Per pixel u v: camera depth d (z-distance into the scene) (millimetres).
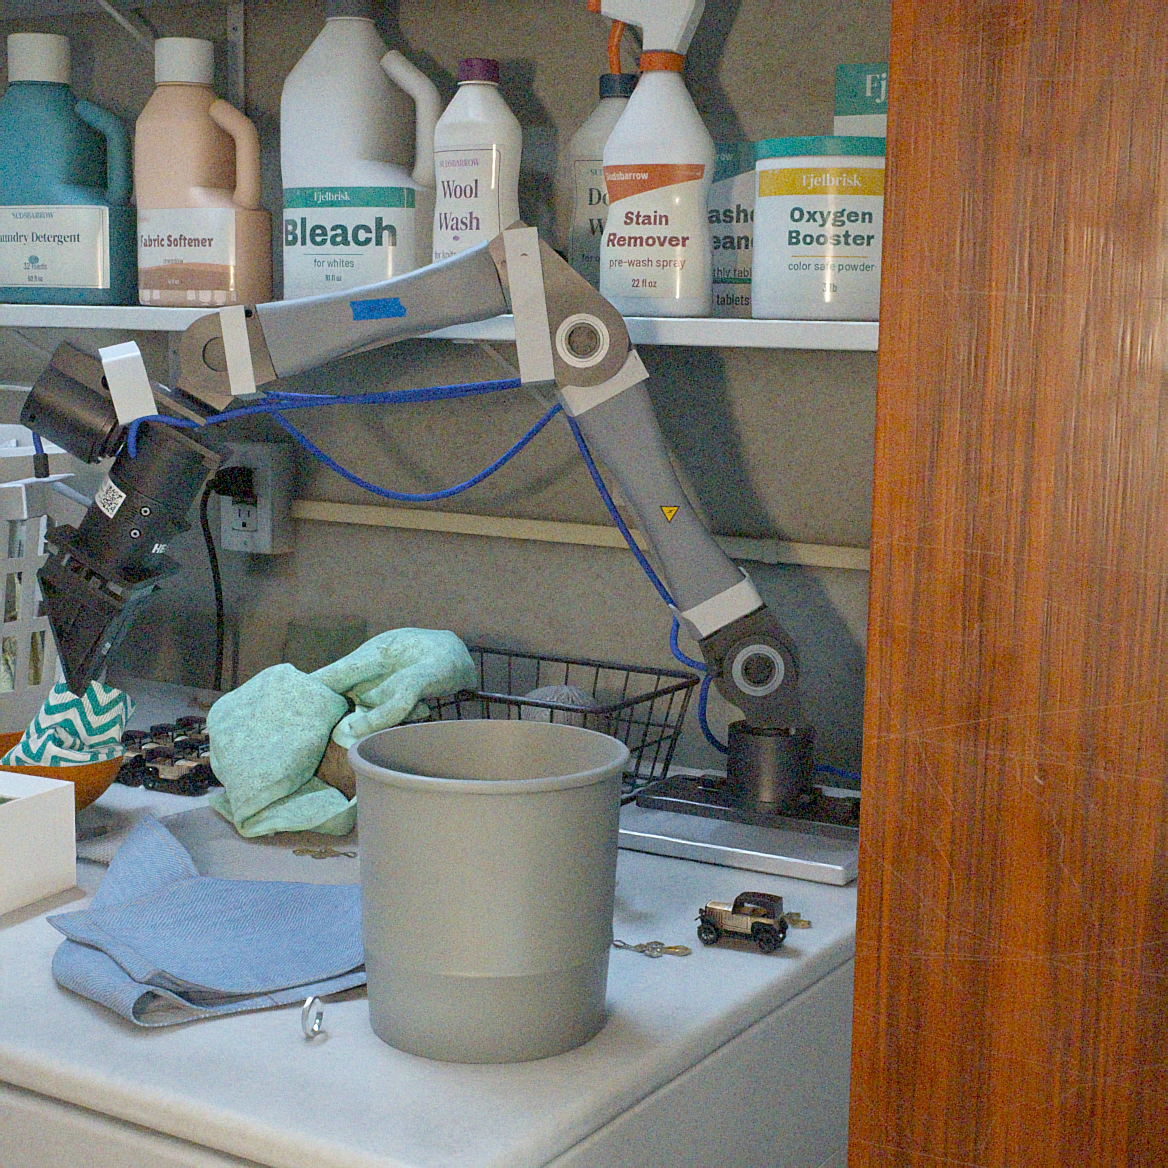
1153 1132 640
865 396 1706
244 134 1779
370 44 1715
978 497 647
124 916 1156
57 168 1889
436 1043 985
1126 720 629
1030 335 632
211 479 1998
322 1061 983
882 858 681
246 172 1782
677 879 1307
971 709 657
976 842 661
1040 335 630
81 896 1247
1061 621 637
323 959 1118
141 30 2102
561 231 1851
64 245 1884
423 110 1698
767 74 1720
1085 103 614
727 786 1421
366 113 1695
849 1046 1218
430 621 1986
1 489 1353
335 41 1709
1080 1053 650
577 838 978
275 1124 908
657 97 1518
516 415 1902
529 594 1917
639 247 1533
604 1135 956
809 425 1737
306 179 1714
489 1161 875
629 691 1869
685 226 1521
